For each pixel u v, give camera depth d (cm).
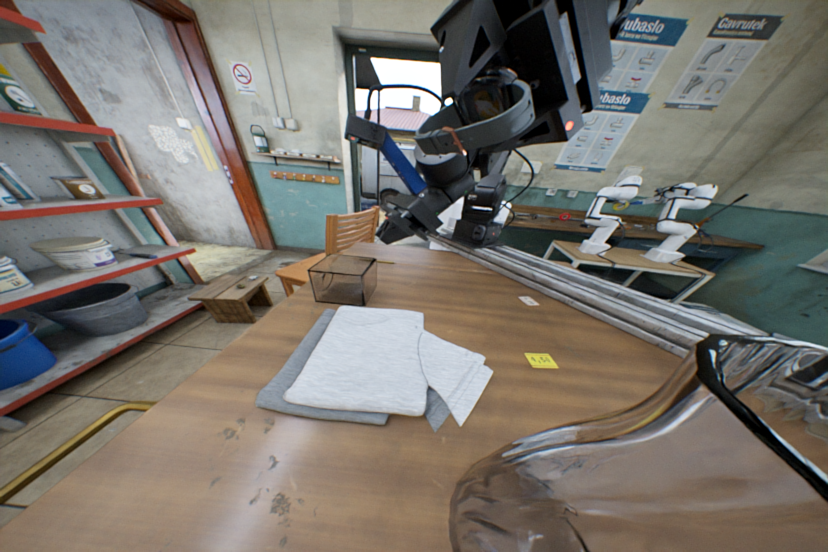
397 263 51.8
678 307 35.5
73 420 82.3
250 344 25.3
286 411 18.1
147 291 142.5
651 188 185.6
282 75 156.4
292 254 248.6
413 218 31.0
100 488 13.7
